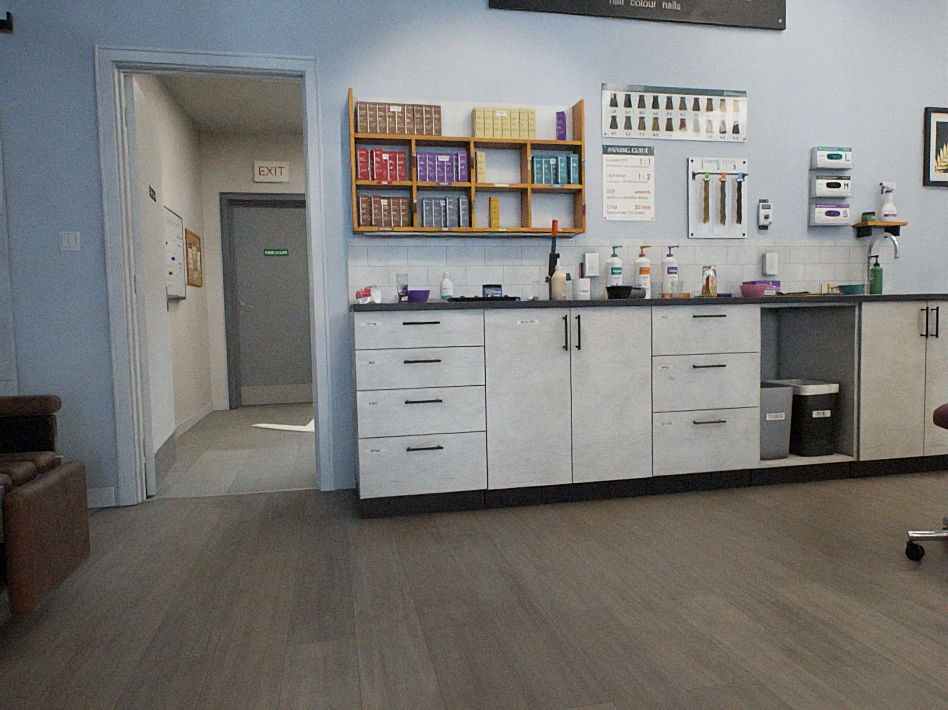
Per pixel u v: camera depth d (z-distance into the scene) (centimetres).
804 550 239.4
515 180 350.9
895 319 333.0
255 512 303.2
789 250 387.1
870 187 396.8
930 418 340.9
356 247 335.7
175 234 523.4
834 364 345.0
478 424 291.4
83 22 305.2
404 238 340.5
